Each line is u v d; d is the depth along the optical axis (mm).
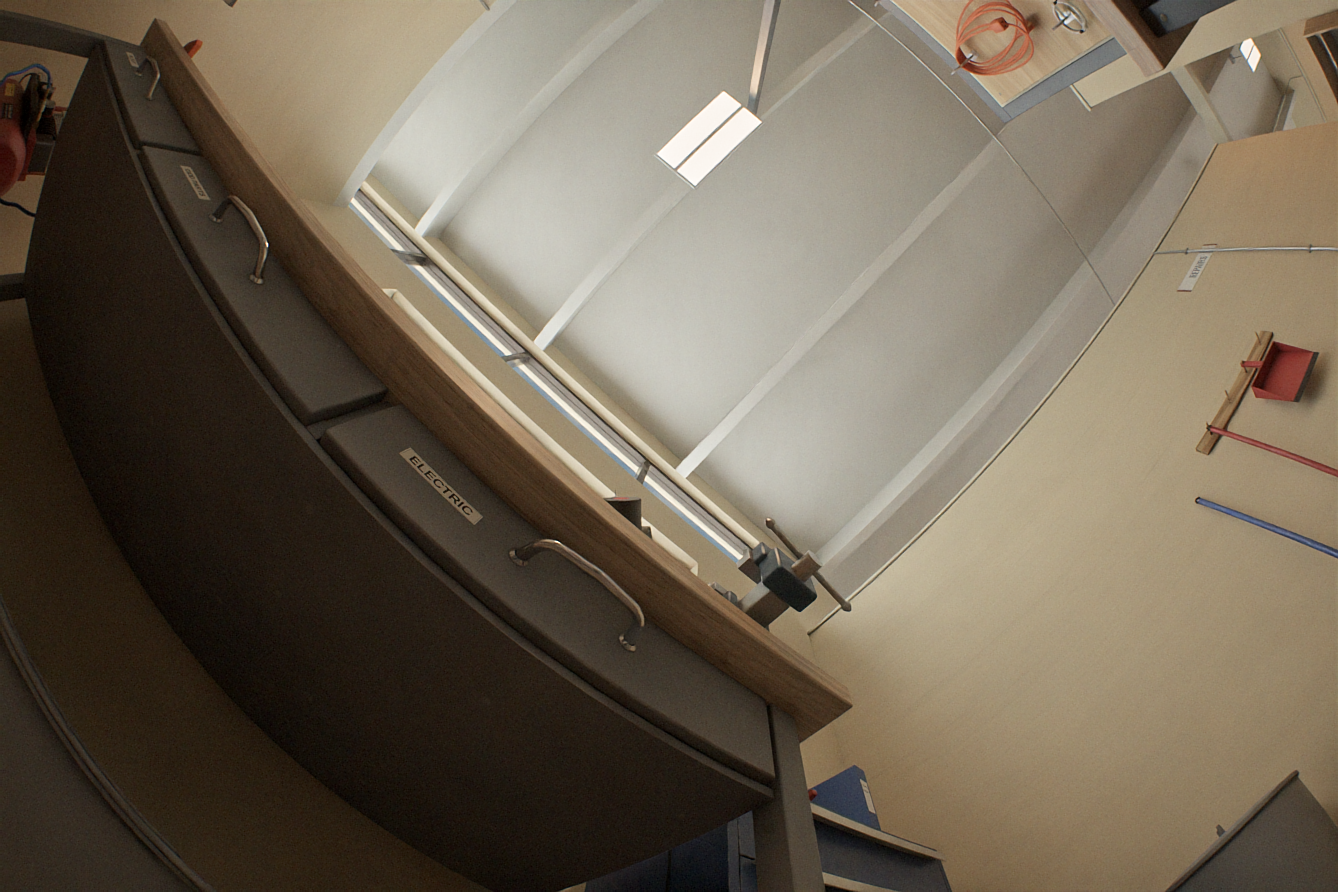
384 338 414
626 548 466
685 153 2493
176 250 253
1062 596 1480
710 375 3460
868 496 3686
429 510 353
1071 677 1213
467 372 2152
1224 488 1070
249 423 295
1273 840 213
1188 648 895
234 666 372
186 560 335
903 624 2130
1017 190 3077
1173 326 1699
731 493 3676
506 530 417
